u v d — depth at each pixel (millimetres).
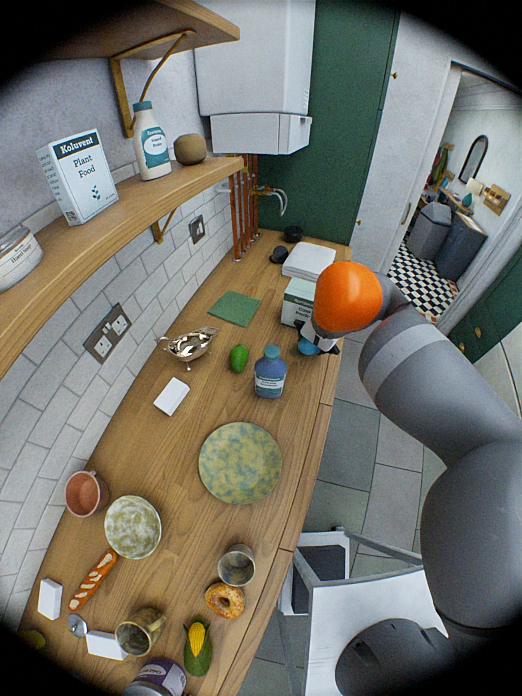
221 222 910
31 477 337
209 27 160
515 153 1142
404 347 233
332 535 929
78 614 275
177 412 618
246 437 574
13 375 290
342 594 327
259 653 675
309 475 523
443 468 1251
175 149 370
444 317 1814
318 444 568
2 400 272
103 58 185
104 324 487
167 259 662
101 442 556
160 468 528
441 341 218
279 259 993
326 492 1239
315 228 1123
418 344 224
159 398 609
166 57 200
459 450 195
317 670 221
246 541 434
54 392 391
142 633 273
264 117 473
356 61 431
